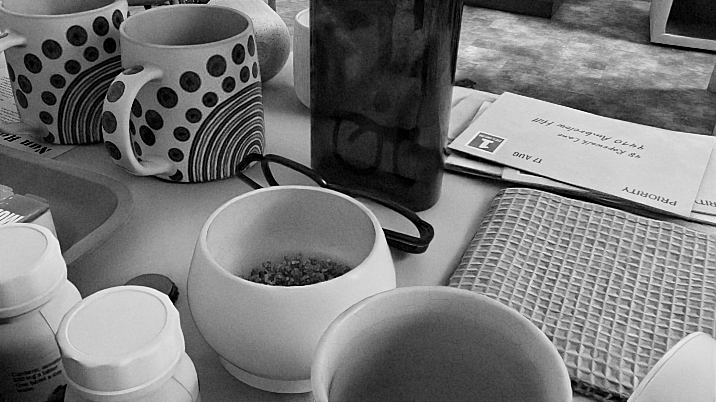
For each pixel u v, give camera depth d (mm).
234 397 305
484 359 246
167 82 416
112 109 395
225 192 448
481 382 254
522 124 516
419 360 258
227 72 425
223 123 438
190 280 295
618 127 516
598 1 3376
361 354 241
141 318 229
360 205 317
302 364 278
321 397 196
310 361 277
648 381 214
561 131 508
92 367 211
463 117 539
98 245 365
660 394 210
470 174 477
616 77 2558
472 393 260
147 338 221
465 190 459
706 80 2560
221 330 278
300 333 271
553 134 504
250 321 271
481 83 2472
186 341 334
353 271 276
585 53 2761
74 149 489
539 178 453
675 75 2592
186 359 249
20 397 267
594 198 444
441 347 252
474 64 2625
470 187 462
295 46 522
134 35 456
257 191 325
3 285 242
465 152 477
